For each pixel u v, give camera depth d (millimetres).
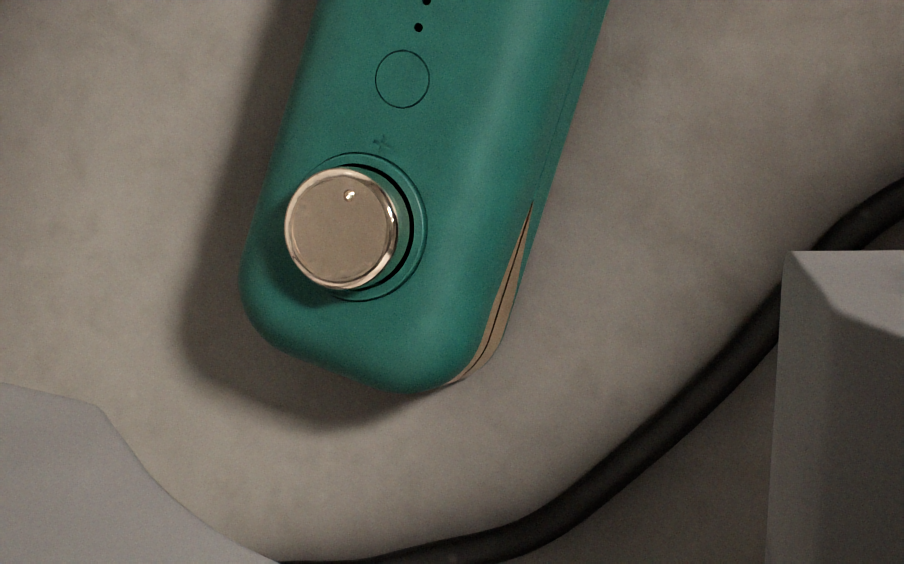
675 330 388
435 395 403
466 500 402
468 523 402
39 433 158
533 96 370
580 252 393
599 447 393
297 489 413
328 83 376
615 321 391
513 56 367
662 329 388
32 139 427
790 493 200
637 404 391
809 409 189
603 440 393
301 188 370
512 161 372
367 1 373
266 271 382
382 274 368
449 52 369
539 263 395
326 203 369
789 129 379
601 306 392
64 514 142
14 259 430
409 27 371
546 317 395
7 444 157
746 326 379
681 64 385
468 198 370
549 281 395
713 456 387
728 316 384
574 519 389
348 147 375
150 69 418
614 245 390
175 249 418
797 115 379
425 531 405
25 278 429
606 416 393
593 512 389
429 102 370
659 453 384
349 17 374
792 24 378
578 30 375
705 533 388
